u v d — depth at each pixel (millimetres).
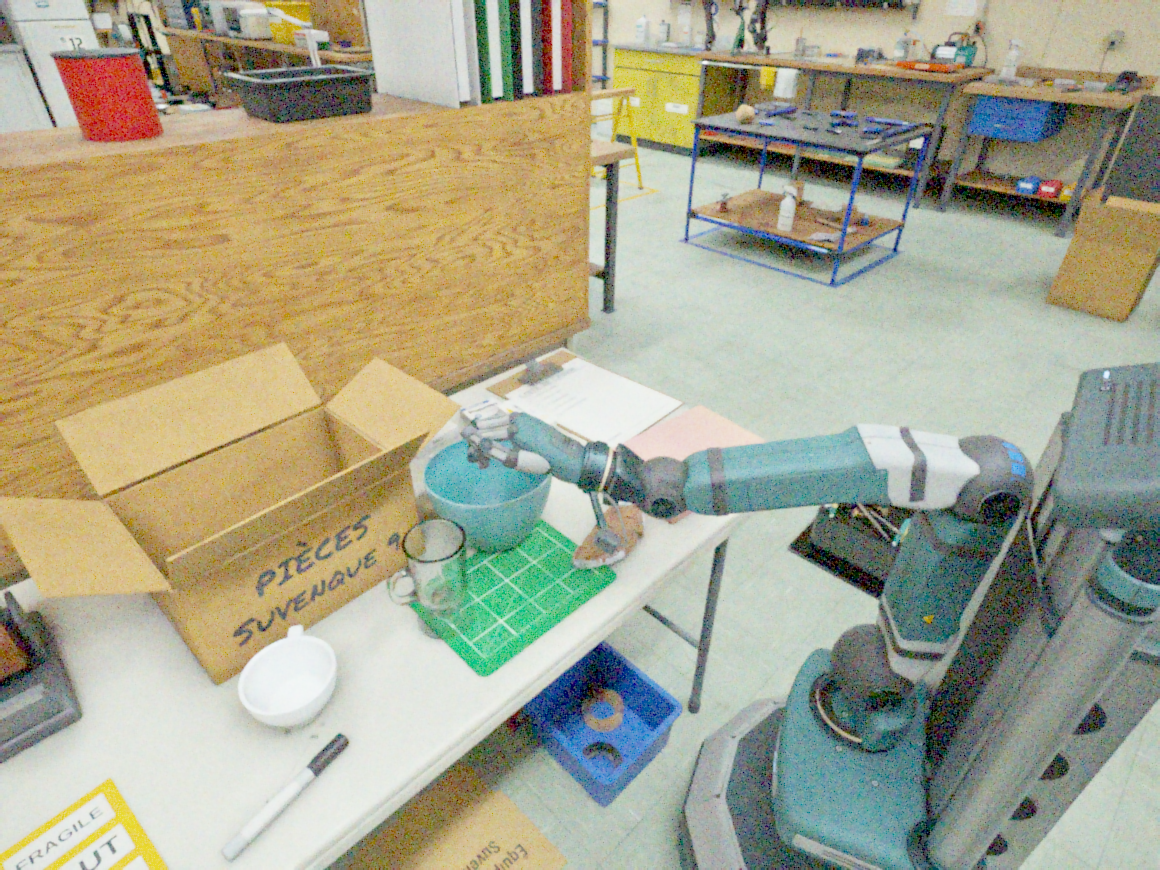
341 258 1130
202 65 4556
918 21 5183
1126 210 3201
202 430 894
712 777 1212
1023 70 4819
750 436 1177
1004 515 719
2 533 942
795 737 966
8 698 744
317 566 823
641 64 6392
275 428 948
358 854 1294
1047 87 4450
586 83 1345
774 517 2148
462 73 1174
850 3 5340
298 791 675
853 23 5512
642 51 6327
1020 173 5099
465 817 1352
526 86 1277
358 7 3011
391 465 814
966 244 4391
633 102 6629
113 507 825
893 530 1841
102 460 824
